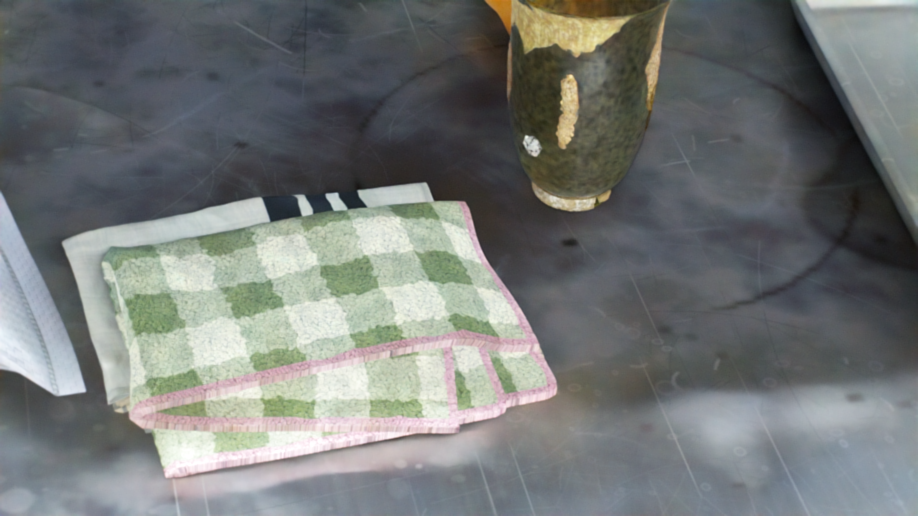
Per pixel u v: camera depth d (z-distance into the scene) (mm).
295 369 860
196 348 862
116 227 938
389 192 980
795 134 1061
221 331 870
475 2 1158
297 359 863
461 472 849
